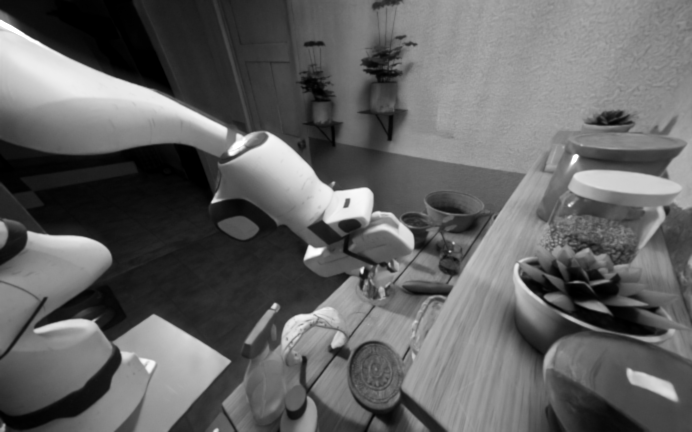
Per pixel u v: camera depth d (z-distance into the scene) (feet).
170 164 13.657
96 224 9.540
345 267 1.472
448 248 2.846
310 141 6.246
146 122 1.204
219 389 4.664
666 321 0.678
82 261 1.735
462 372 0.787
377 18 4.164
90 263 1.769
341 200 1.214
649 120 2.970
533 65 3.268
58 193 11.770
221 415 4.330
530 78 3.319
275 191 1.027
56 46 12.370
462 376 0.778
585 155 1.263
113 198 11.298
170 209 10.355
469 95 3.741
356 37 4.487
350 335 2.272
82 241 1.796
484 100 3.657
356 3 4.296
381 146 4.970
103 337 1.927
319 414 1.821
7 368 1.542
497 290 1.047
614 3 2.846
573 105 3.202
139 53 10.184
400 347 2.173
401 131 4.581
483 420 0.701
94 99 1.068
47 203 10.994
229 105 7.919
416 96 4.192
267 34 6.042
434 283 2.618
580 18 2.976
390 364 1.765
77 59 12.773
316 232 1.153
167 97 1.290
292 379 1.997
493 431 0.686
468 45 3.561
